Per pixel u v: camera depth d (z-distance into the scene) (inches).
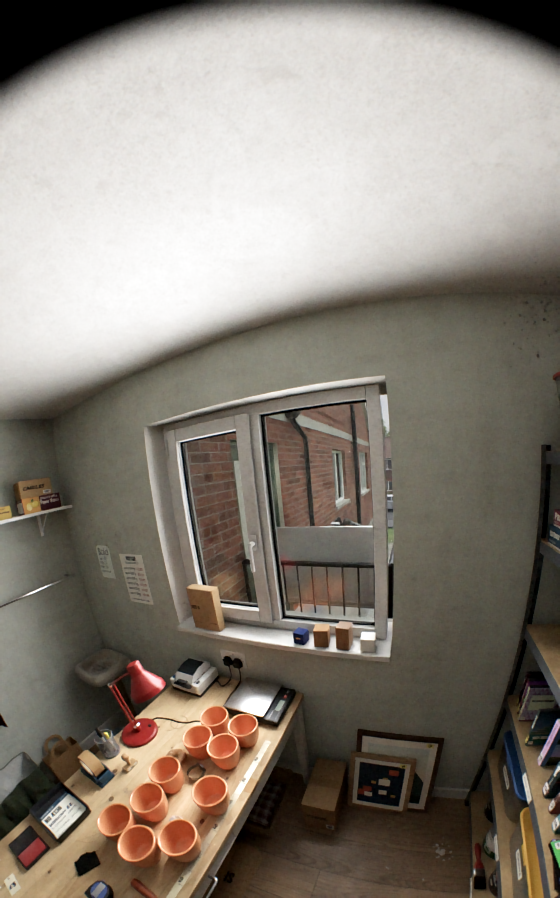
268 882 35.88
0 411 41.31
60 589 63.05
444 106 6.04
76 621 66.99
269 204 14.90
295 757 60.08
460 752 45.69
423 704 45.32
